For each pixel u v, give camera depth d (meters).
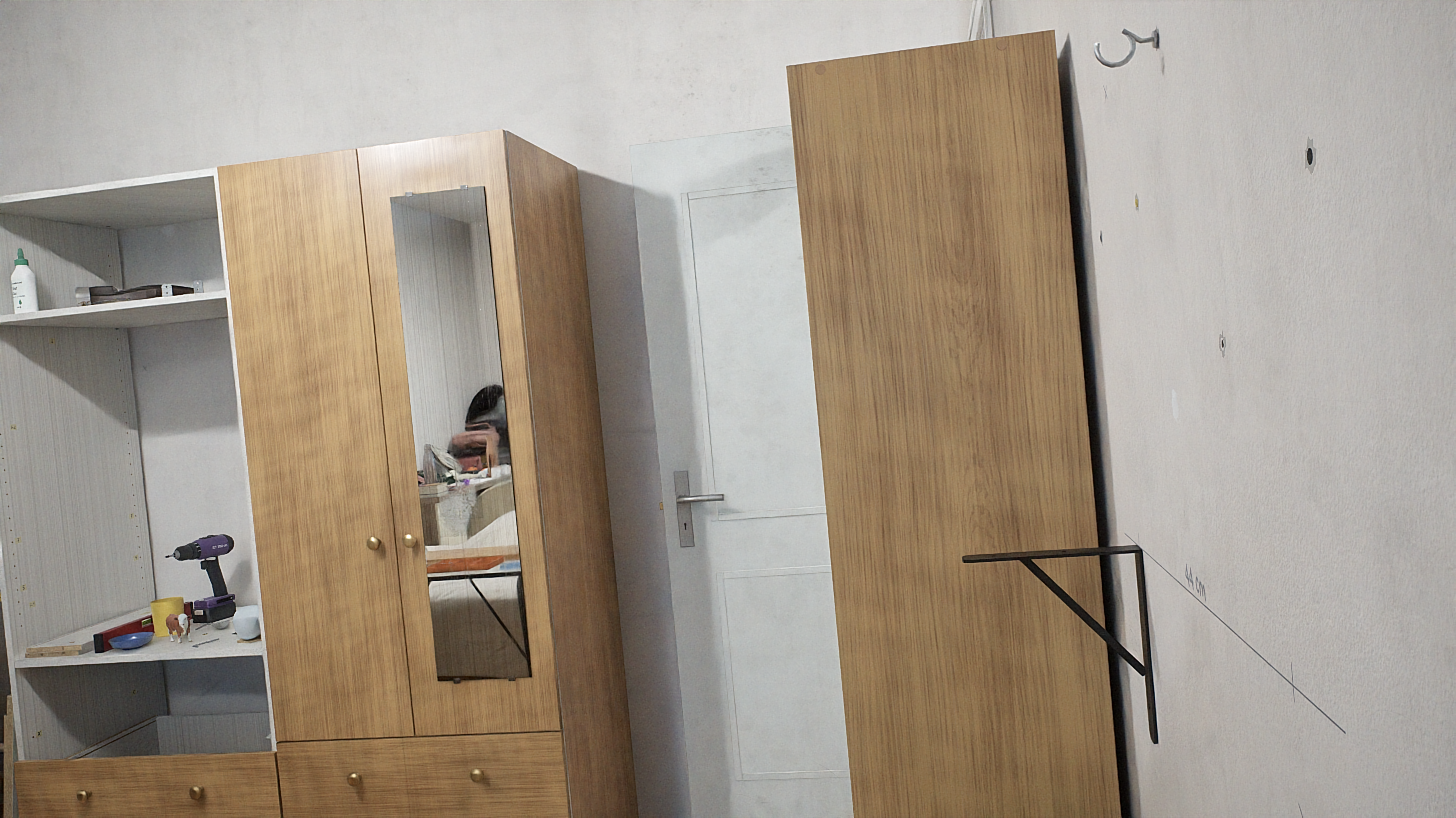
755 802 3.166
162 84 3.535
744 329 3.119
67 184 3.602
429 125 3.397
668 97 3.276
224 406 3.542
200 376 3.552
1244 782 0.744
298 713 2.870
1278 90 0.558
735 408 3.132
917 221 1.239
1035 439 1.227
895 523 1.255
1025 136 1.217
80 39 3.575
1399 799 0.484
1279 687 0.646
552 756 2.764
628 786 3.277
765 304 3.107
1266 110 0.579
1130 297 0.991
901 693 1.261
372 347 2.800
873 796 1.271
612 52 3.298
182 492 3.577
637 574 3.346
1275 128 0.568
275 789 2.889
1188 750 0.914
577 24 3.312
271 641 2.875
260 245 2.838
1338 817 0.564
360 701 2.841
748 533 3.140
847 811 3.124
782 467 3.117
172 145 3.537
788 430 3.110
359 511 2.822
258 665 3.558
